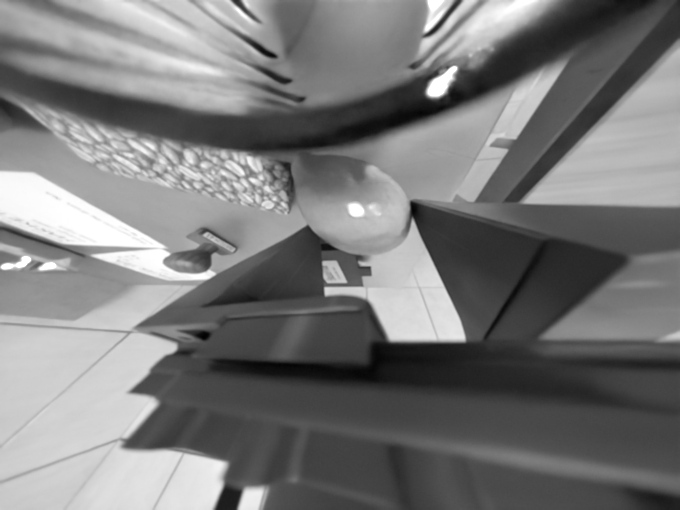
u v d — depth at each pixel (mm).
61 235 173
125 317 348
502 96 62
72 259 205
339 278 197
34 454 249
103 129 70
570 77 76
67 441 277
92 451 301
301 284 70
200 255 136
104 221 146
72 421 282
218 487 273
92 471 300
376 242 73
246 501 259
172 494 272
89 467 297
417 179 93
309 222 76
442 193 101
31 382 249
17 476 237
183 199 118
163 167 84
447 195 102
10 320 235
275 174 84
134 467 301
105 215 139
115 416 330
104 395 317
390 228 69
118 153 79
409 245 152
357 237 70
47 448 259
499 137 548
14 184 114
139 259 217
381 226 66
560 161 81
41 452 255
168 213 133
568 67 76
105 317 321
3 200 130
